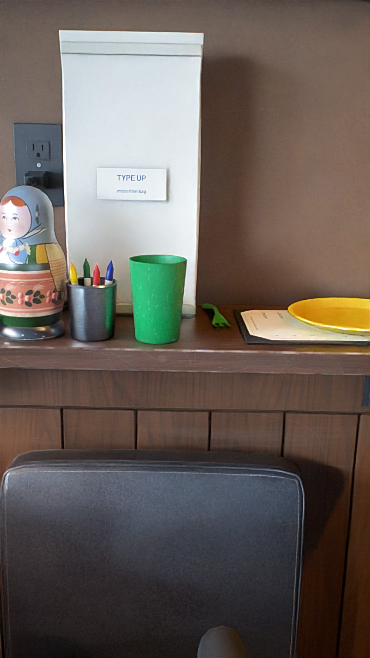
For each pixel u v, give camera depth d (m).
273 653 1.002
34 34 0.901
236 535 0.971
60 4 0.891
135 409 1.053
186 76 0.831
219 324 0.872
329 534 1.100
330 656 1.163
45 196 0.777
